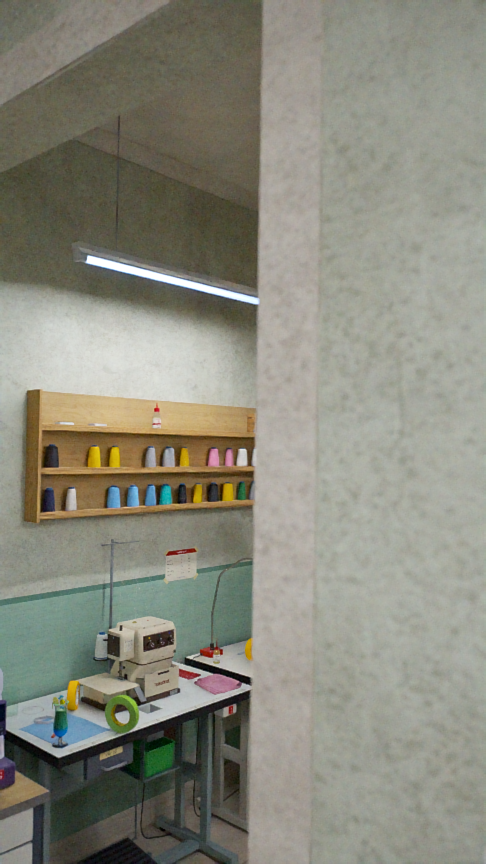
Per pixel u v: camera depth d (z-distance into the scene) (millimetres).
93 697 2875
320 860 510
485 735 432
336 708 505
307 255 528
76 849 3117
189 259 3622
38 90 800
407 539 471
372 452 490
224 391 3810
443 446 455
